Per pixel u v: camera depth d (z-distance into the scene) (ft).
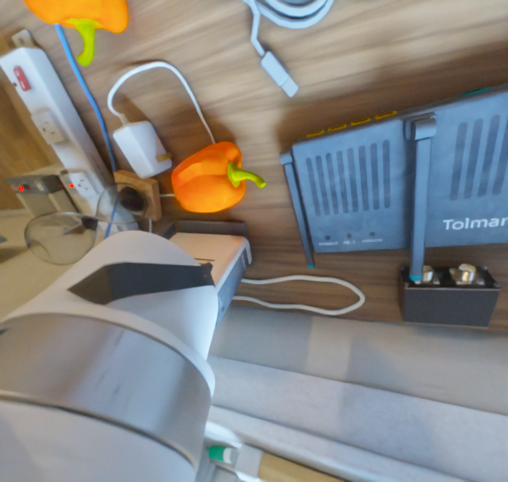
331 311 1.231
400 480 0.670
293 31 0.667
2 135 4.841
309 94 0.739
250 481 0.818
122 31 0.804
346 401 0.928
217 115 0.863
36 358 0.169
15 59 0.884
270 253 1.153
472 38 0.573
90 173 1.096
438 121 0.593
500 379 0.927
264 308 1.500
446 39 0.586
